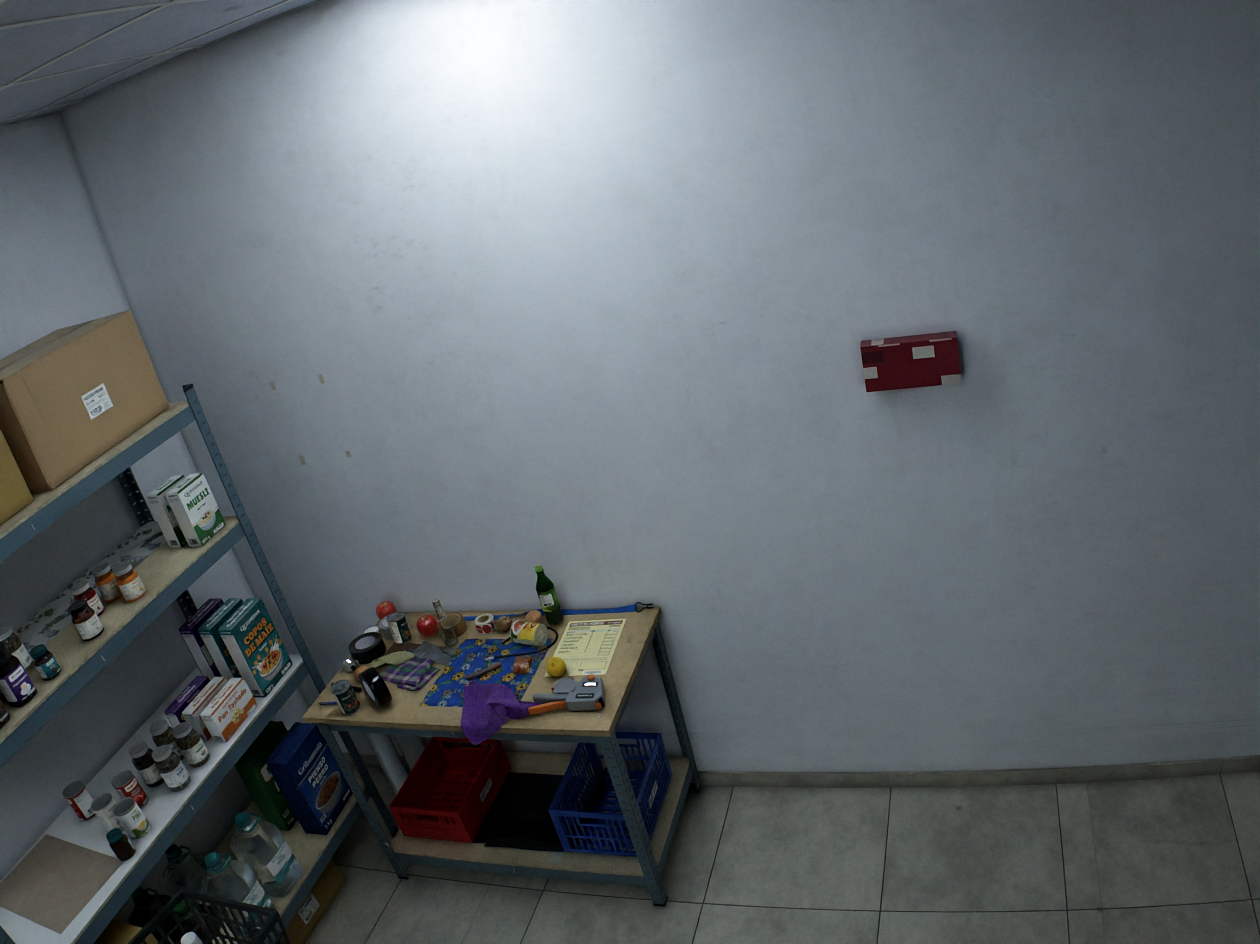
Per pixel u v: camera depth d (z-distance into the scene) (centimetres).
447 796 354.4
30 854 251.2
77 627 242.5
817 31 221.0
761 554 298.3
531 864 315.5
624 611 320.1
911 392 259.6
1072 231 226.6
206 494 290.7
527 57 243.1
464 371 295.5
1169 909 250.8
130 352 267.6
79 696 286.1
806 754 334.0
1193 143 207.1
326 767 333.6
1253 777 283.7
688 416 282.1
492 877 333.7
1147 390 239.8
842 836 315.5
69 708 281.5
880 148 230.7
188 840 323.4
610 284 268.6
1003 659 292.7
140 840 250.4
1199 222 215.5
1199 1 190.8
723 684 328.2
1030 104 215.0
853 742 325.5
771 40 225.0
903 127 226.6
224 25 235.8
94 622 244.8
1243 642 265.8
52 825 262.9
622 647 301.8
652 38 232.4
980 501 269.3
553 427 296.5
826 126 231.8
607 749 275.2
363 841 363.9
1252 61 193.1
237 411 329.4
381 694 294.6
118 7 160.3
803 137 234.7
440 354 294.9
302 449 329.2
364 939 316.4
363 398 311.1
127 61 237.7
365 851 358.4
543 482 307.5
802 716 325.8
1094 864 275.1
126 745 296.7
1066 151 217.7
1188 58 198.0
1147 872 265.6
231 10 214.8
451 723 284.9
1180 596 265.0
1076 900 265.2
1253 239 212.9
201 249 300.4
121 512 312.1
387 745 360.7
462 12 241.3
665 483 295.3
